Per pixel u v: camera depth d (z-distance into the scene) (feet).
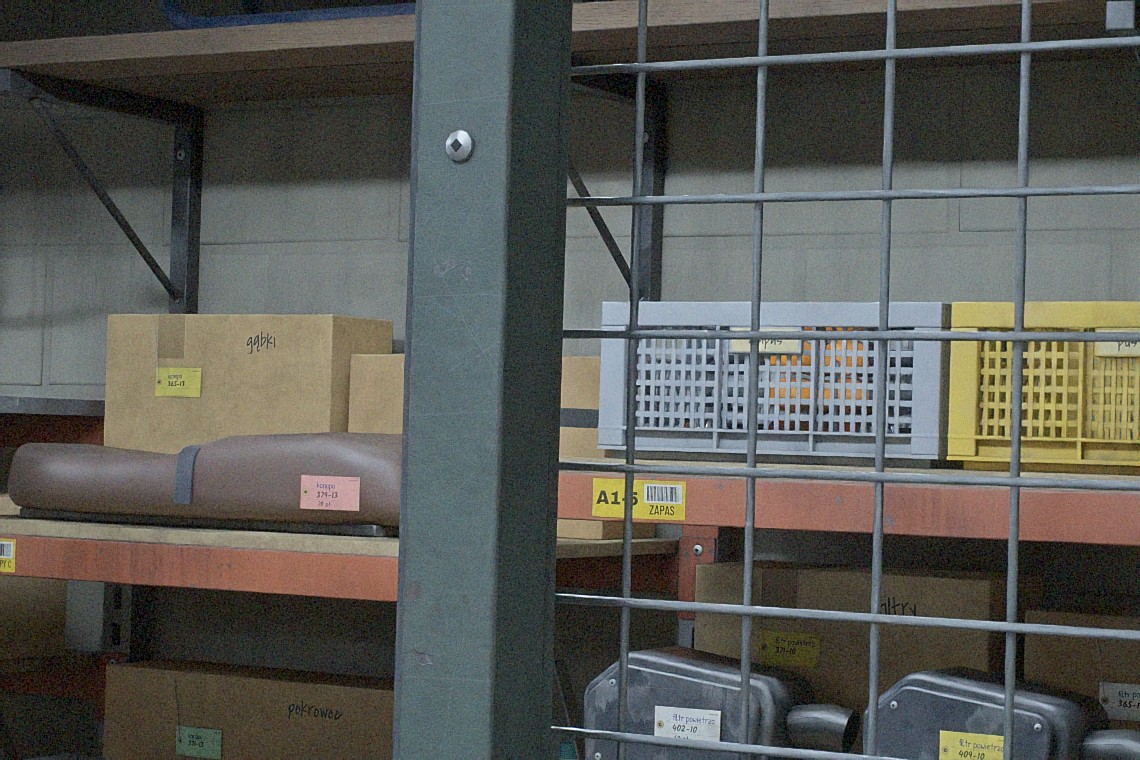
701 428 9.035
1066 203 9.886
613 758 9.107
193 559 9.834
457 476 3.106
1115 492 8.063
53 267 12.406
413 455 3.138
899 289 10.218
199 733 11.097
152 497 10.114
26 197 12.507
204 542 9.830
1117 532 8.036
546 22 3.156
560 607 10.936
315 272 11.633
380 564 9.407
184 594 11.940
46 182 12.447
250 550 9.702
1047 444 8.451
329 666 11.514
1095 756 8.402
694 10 9.192
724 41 9.568
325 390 10.835
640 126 3.247
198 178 11.940
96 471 10.281
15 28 12.575
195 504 10.028
